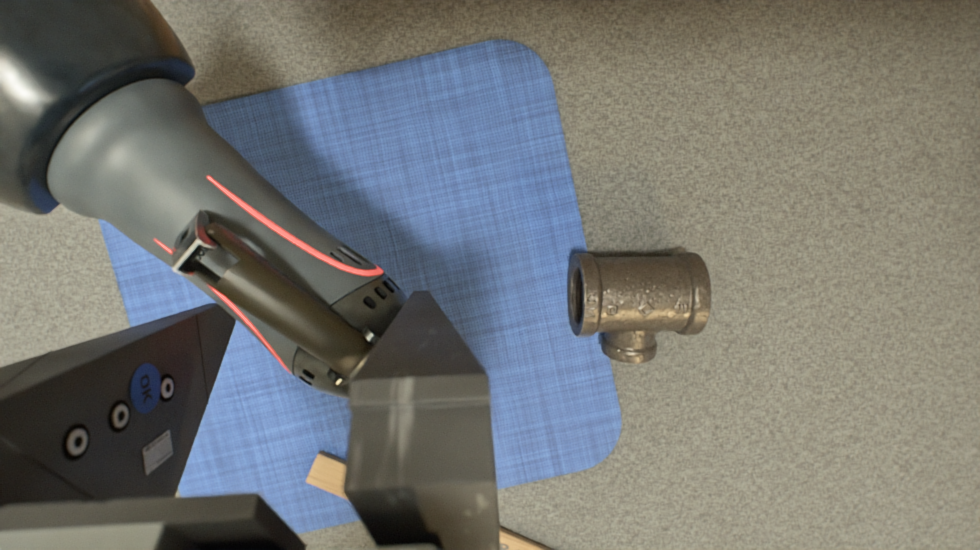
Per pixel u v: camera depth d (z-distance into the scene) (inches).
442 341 4.89
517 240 12.62
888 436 13.25
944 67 12.38
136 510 3.41
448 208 12.52
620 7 12.16
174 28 12.10
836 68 12.35
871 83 12.39
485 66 12.21
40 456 4.40
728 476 13.31
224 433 13.01
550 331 12.85
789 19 12.23
